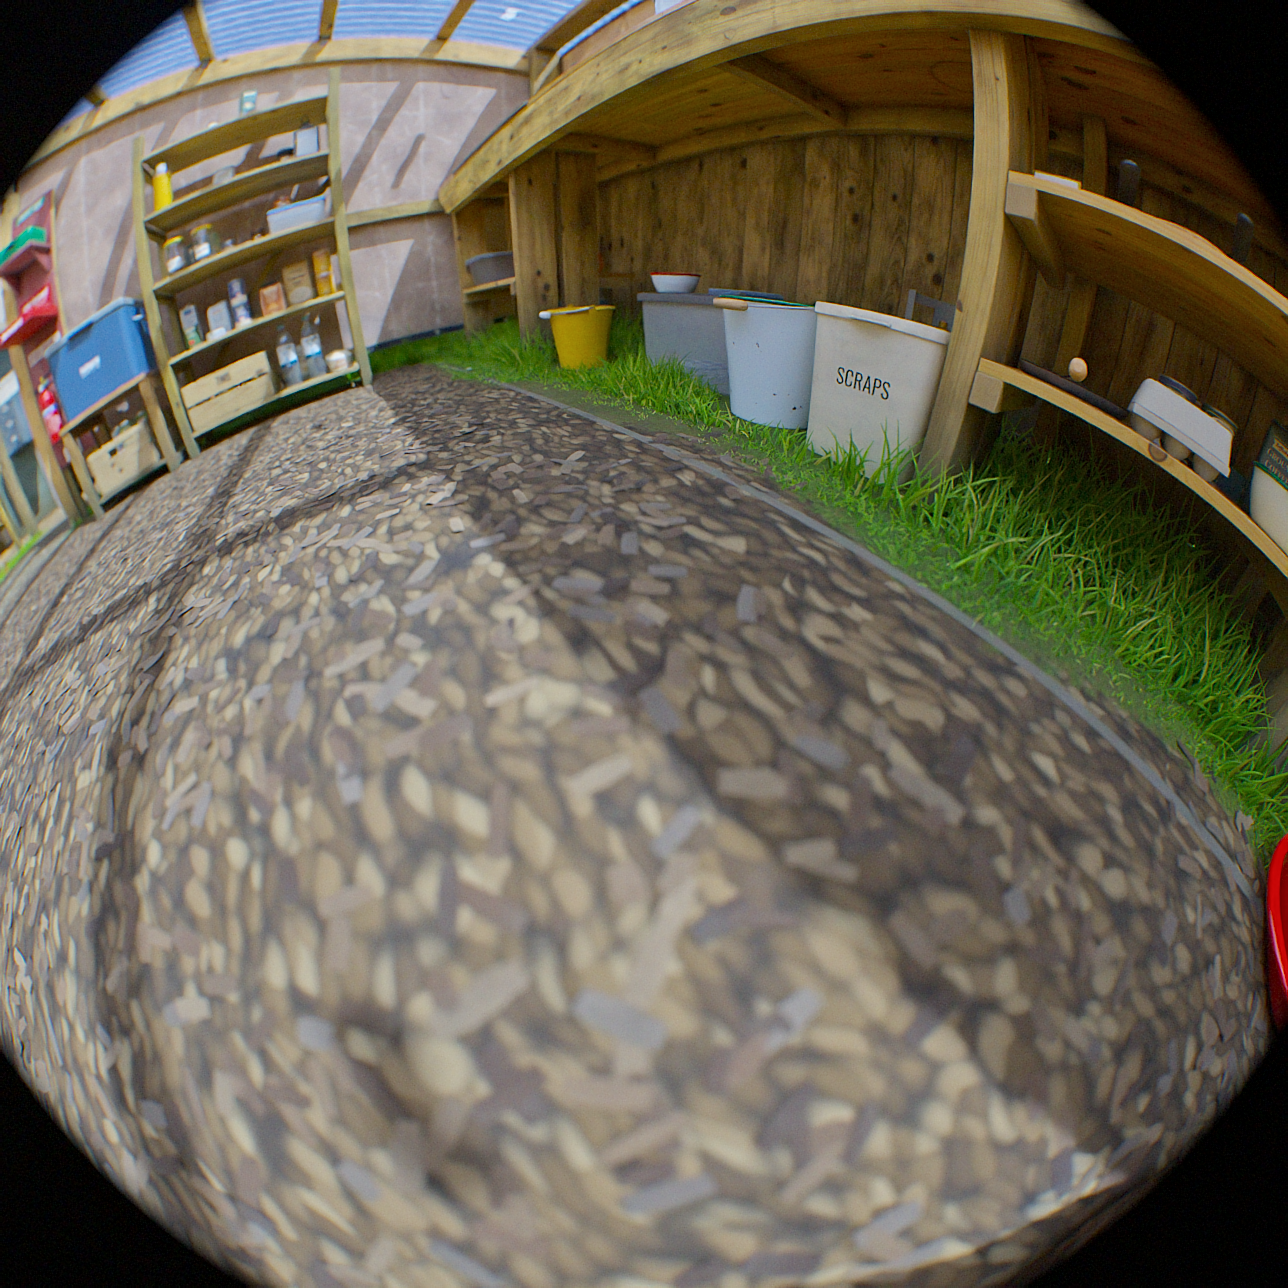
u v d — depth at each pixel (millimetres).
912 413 512
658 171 1131
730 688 323
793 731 293
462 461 676
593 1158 105
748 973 179
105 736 242
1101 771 232
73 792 182
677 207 1183
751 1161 101
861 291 892
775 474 615
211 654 343
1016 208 219
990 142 183
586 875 223
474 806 252
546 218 1075
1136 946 118
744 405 807
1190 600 294
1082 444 604
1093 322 445
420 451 735
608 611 387
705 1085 135
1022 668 327
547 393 1019
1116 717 269
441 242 1527
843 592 410
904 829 232
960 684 318
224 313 985
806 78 429
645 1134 116
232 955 149
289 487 669
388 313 1615
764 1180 91
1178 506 433
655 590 408
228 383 1096
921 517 532
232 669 328
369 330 1611
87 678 296
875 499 549
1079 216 179
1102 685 301
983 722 287
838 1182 81
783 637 363
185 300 904
